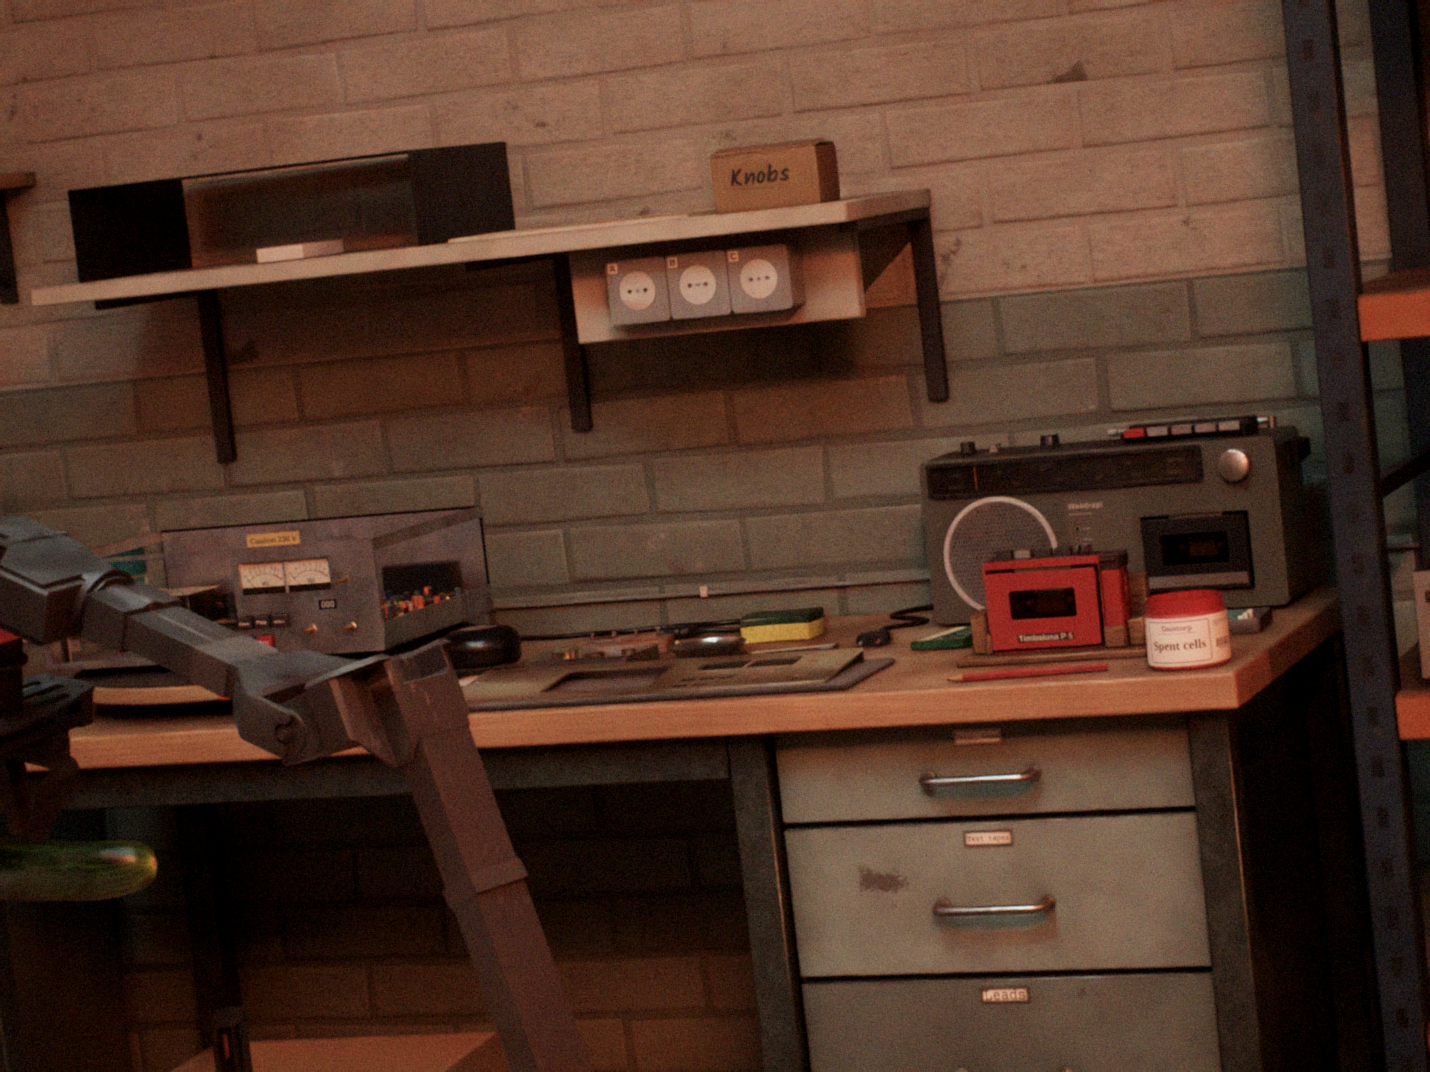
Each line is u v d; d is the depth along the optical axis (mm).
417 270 4544
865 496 4376
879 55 4297
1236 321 4188
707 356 4423
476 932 2067
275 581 4142
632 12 4401
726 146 4379
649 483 4474
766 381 4403
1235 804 3651
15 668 2310
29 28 4696
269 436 4645
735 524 4437
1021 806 3752
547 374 4500
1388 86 4018
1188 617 3639
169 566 4509
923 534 4358
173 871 4778
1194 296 4204
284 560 4129
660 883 4533
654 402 4453
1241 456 3980
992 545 4119
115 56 4654
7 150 4730
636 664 3993
